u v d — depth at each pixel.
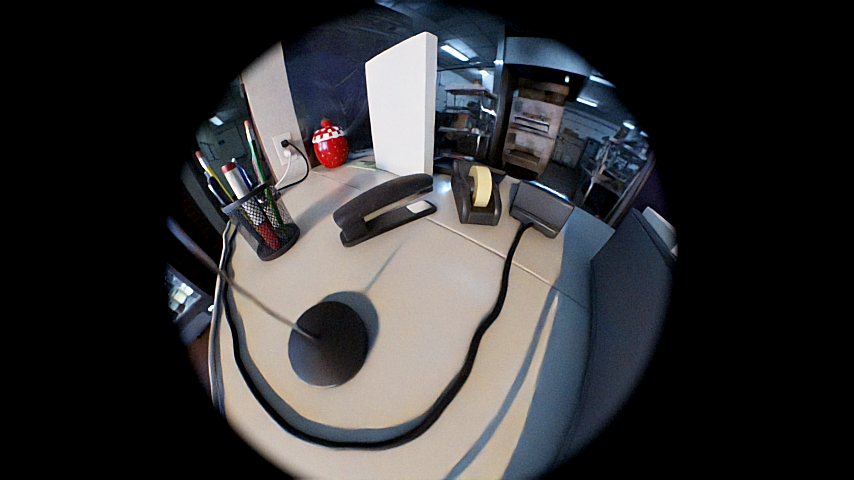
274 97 0.247
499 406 0.074
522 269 0.159
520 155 2.667
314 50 0.236
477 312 0.128
